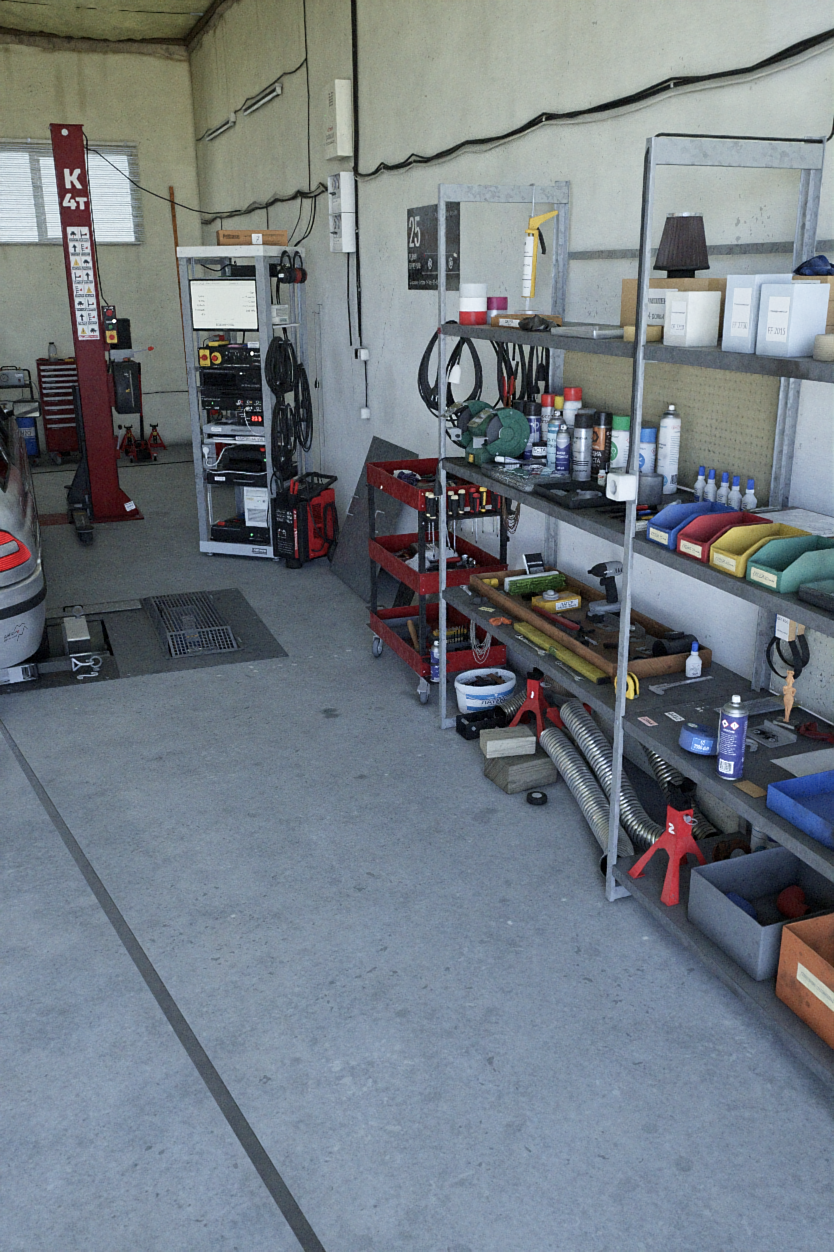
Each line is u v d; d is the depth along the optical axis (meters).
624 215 3.754
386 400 6.419
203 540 7.223
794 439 2.960
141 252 11.346
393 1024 2.699
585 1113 2.407
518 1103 2.438
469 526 5.432
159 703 4.748
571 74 3.975
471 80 4.785
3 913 3.187
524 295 4.008
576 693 3.262
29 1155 2.306
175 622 5.622
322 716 4.592
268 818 3.731
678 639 3.388
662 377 3.512
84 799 3.879
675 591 3.736
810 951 2.447
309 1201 2.185
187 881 3.347
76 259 7.788
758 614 3.132
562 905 3.201
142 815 3.760
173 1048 2.622
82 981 2.875
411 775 4.042
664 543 2.748
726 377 3.196
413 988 2.834
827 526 2.685
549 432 3.774
